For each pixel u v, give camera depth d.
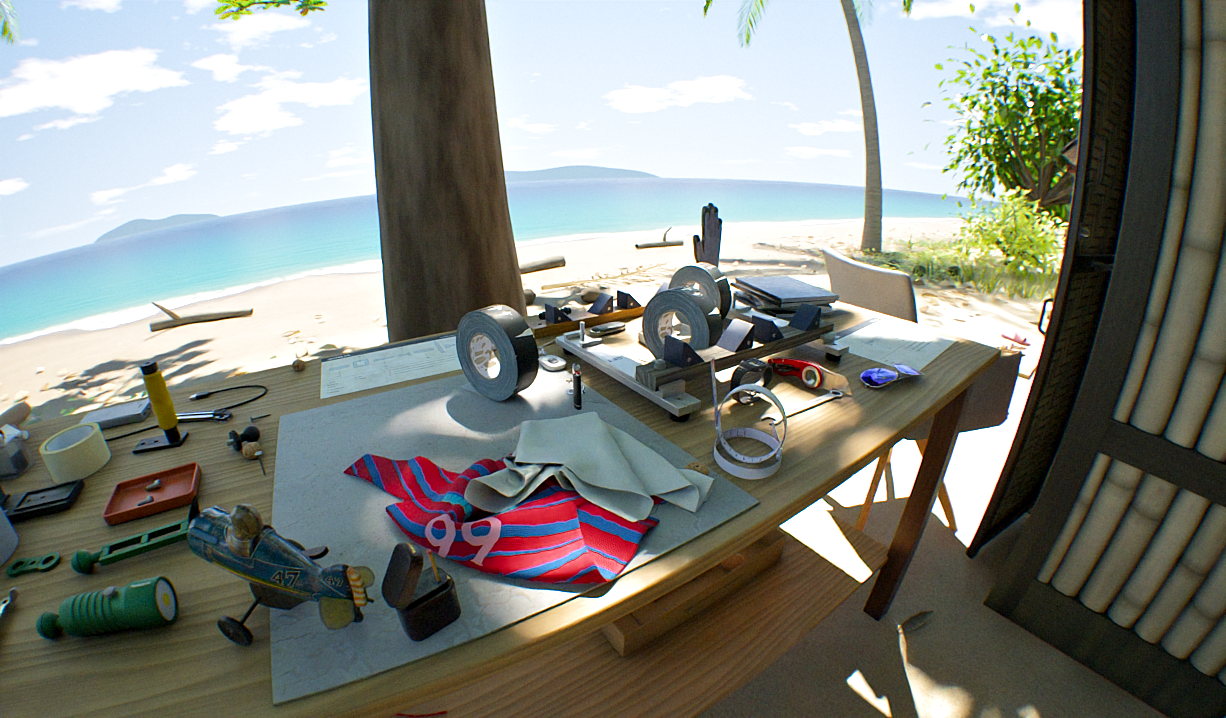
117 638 0.271
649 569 0.382
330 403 0.701
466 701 0.777
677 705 0.757
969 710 0.773
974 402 1.133
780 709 0.899
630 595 0.357
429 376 0.792
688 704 0.757
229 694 0.251
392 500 0.473
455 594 0.328
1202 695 0.461
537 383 0.745
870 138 7.510
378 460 0.541
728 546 0.407
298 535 0.415
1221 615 0.475
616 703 0.771
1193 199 0.504
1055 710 0.688
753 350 0.704
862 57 7.310
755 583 1.027
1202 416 0.541
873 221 7.811
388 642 0.309
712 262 1.147
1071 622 0.804
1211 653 0.468
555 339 0.947
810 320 0.773
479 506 0.427
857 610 1.131
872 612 1.094
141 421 0.638
